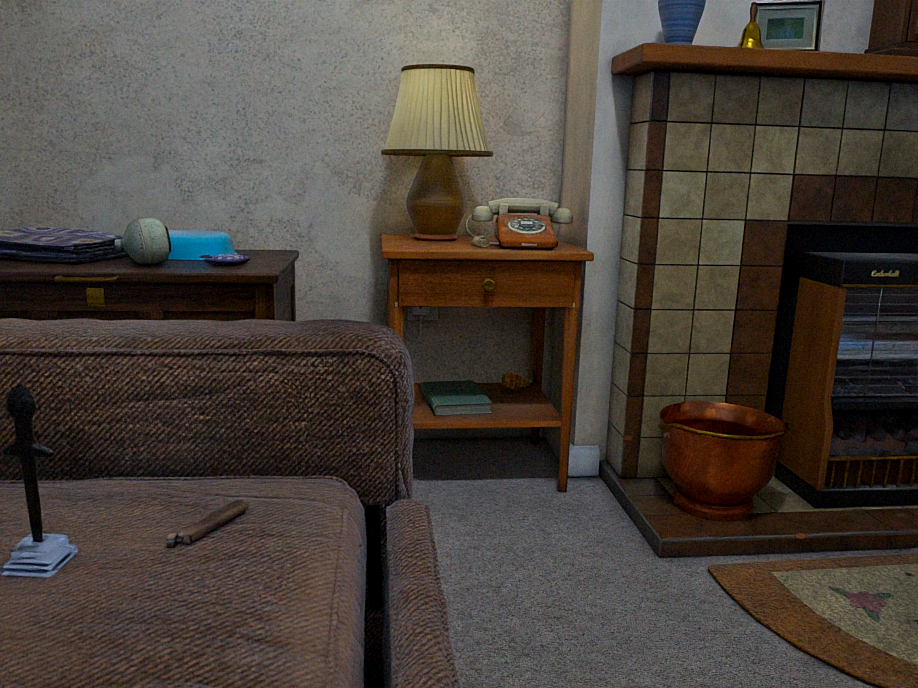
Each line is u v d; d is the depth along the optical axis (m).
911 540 1.627
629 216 1.790
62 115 1.925
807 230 1.883
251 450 0.822
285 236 2.057
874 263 1.614
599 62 1.747
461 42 1.987
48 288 1.529
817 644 1.275
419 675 0.536
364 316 2.132
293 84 1.967
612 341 1.912
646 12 1.731
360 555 0.695
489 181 2.080
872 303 1.642
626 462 1.849
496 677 1.189
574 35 1.954
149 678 0.469
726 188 1.713
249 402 0.811
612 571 1.515
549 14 1.993
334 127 2.003
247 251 1.923
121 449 0.806
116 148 1.957
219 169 1.997
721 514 1.636
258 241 2.052
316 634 0.537
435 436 2.224
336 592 0.593
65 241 1.652
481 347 2.190
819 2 1.637
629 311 1.791
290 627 0.538
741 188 1.717
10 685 0.453
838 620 1.344
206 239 1.737
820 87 1.681
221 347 0.814
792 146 1.707
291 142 2.001
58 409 0.789
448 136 1.763
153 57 1.916
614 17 1.727
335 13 1.937
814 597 1.417
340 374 0.820
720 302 1.776
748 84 1.663
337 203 2.051
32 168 1.947
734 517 1.641
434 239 1.880
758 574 1.497
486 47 1.996
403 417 0.858
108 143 1.952
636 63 1.582
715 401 1.836
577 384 1.935
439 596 0.651
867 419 1.788
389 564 0.706
